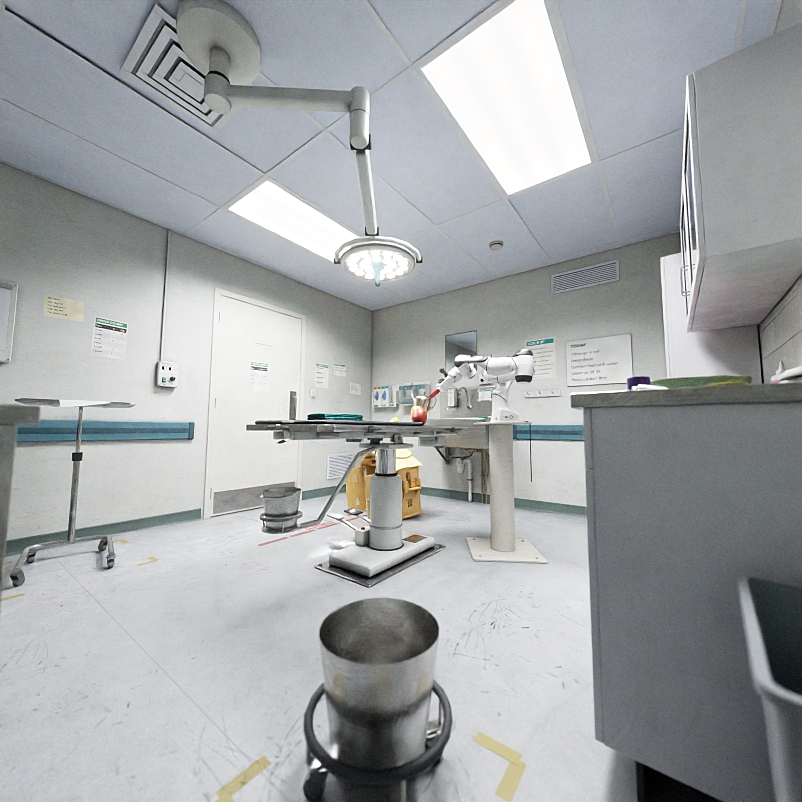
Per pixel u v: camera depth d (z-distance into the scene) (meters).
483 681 1.166
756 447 0.702
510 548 2.363
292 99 1.554
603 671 0.829
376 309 5.158
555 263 3.696
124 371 2.803
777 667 0.610
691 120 1.287
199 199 2.703
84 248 2.642
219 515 3.346
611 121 1.997
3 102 1.903
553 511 3.535
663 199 2.669
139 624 1.490
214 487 3.312
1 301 2.245
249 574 2.005
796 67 1.132
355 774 0.687
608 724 0.816
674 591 0.762
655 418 0.803
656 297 3.153
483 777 0.845
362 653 0.973
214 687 1.132
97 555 2.286
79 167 2.377
